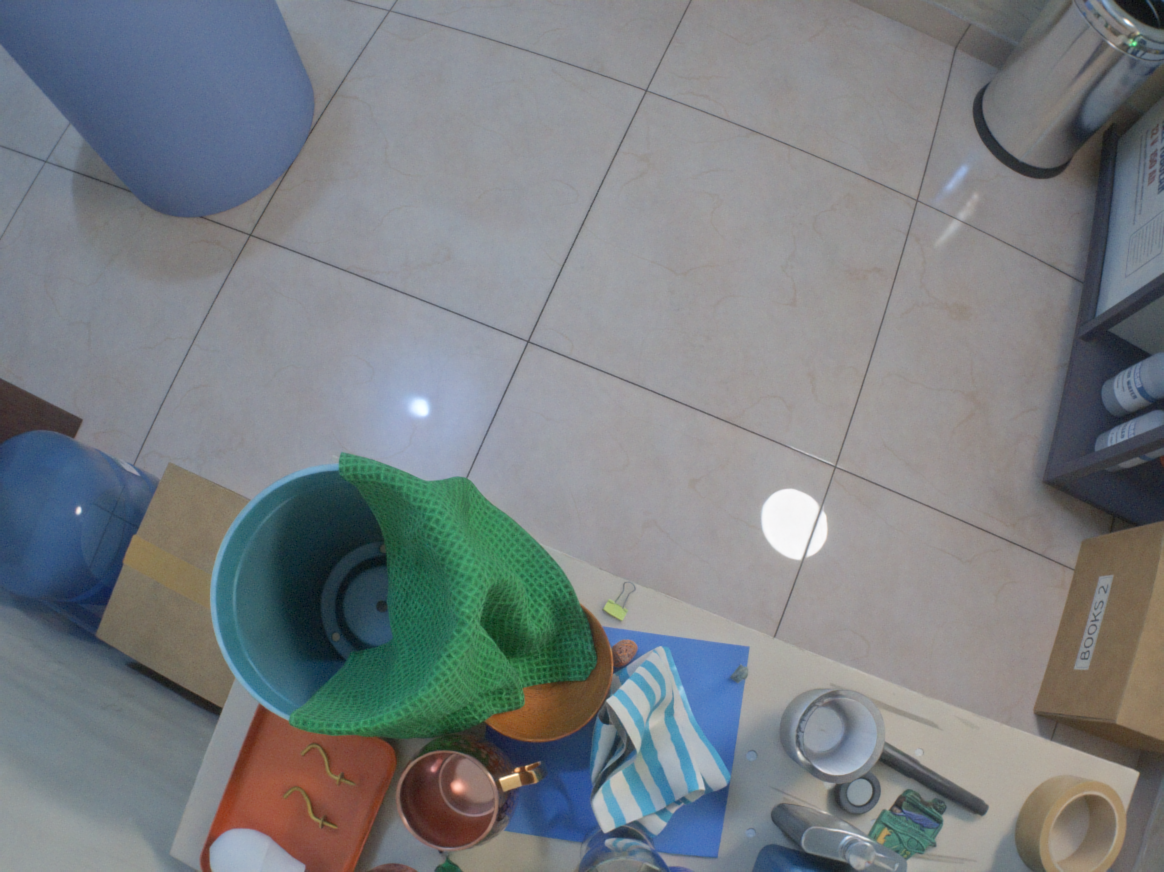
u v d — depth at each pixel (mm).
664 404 1543
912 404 1558
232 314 1557
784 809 662
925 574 1491
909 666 1455
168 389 1523
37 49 1020
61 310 1551
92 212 1599
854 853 569
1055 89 1416
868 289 1605
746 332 1577
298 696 582
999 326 1599
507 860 668
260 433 1510
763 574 1484
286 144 1570
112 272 1571
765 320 1583
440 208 1613
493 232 1605
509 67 1688
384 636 692
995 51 1694
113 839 651
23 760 699
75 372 1524
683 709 694
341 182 1621
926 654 1460
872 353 1577
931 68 1730
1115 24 1193
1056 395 1573
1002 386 1573
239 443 1505
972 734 699
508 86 1678
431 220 1607
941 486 1526
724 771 648
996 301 1611
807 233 1625
